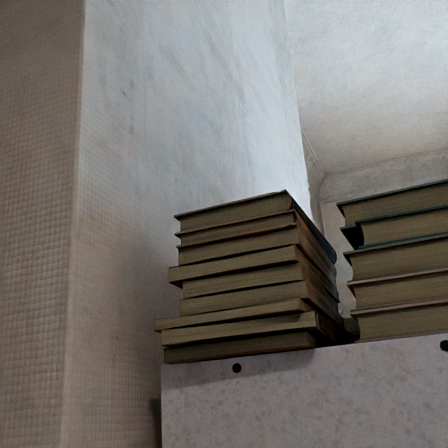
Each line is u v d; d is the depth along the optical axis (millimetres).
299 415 395
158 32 658
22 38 516
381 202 450
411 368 377
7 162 468
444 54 2376
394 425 369
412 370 376
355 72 2459
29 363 390
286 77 1495
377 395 380
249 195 906
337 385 392
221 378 427
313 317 392
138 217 518
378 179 3374
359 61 2385
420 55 2373
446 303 388
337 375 394
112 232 468
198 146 715
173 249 580
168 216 583
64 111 461
